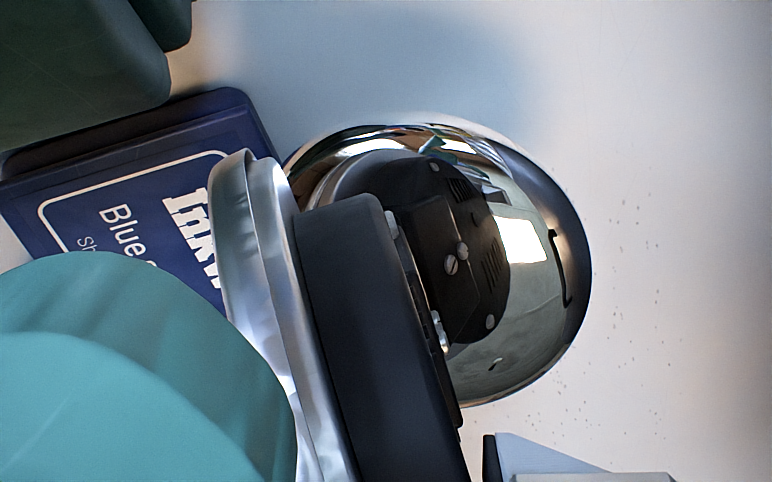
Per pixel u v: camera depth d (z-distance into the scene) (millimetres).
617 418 486
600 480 202
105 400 70
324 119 359
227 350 83
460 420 304
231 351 83
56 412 69
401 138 305
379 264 236
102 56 247
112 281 80
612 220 404
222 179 244
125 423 70
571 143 377
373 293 233
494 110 364
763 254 426
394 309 230
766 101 374
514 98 362
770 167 395
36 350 71
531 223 308
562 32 346
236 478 73
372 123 308
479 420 475
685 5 344
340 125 312
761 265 430
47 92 255
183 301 83
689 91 368
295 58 342
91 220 354
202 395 75
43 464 68
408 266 288
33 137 278
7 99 253
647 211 403
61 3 229
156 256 368
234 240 226
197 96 344
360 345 227
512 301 317
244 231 227
